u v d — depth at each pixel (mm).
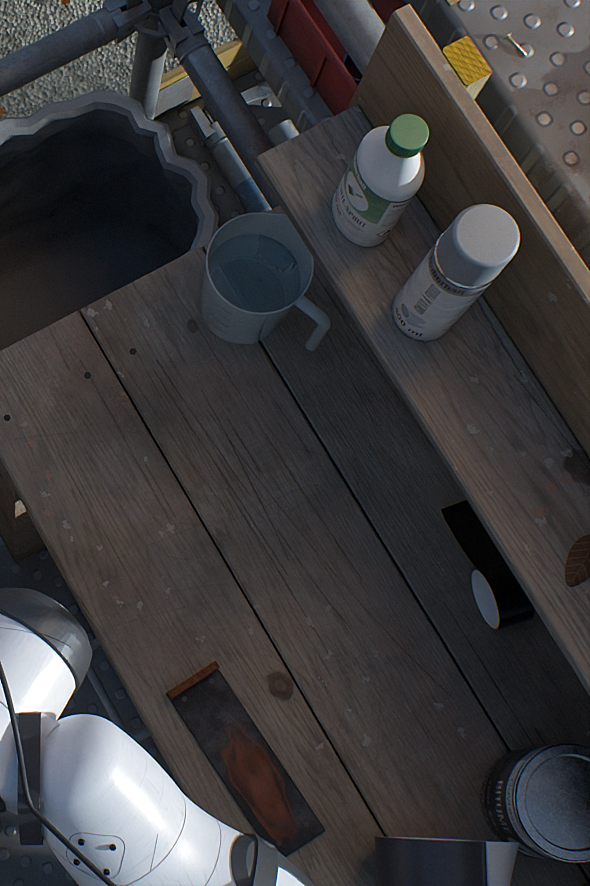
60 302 2655
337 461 1720
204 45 2241
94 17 2254
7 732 1239
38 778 1213
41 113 2175
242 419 1733
